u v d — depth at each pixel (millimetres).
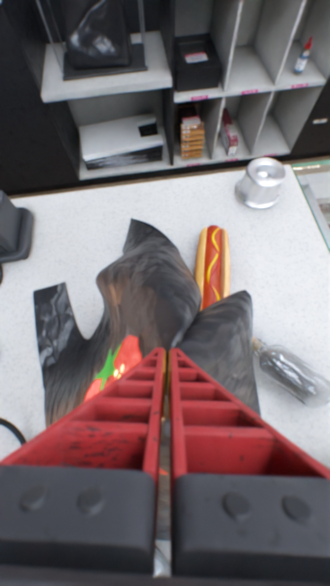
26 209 381
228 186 402
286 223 370
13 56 936
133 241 318
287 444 54
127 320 181
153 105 1534
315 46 1205
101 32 989
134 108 1535
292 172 408
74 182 1602
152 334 136
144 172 1597
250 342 207
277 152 1528
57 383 271
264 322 314
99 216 390
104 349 224
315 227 366
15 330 324
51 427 58
